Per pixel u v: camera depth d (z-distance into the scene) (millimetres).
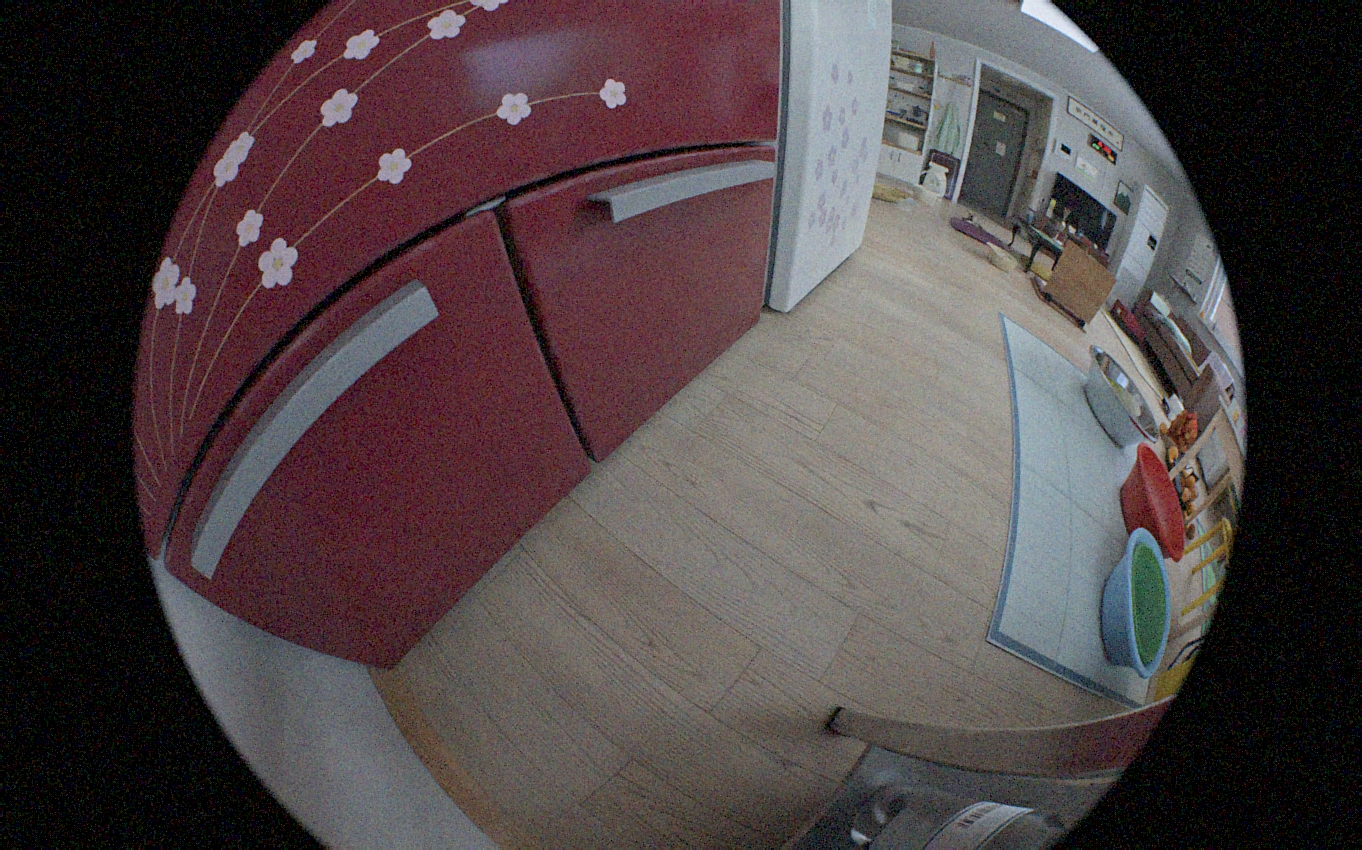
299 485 139
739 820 217
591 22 129
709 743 295
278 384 107
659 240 355
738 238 476
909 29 1332
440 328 210
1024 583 360
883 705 301
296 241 83
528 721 301
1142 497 284
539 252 249
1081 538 374
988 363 725
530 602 412
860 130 581
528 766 256
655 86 218
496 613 397
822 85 367
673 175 295
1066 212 1551
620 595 425
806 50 302
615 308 360
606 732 303
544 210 229
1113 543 333
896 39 1561
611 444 484
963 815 64
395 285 163
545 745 282
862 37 341
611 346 386
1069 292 929
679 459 563
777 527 483
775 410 625
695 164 324
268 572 109
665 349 478
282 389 111
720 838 198
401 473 228
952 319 857
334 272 119
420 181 136
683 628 396
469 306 223
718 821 217
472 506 316
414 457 235
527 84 143
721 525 488
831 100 414
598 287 324
